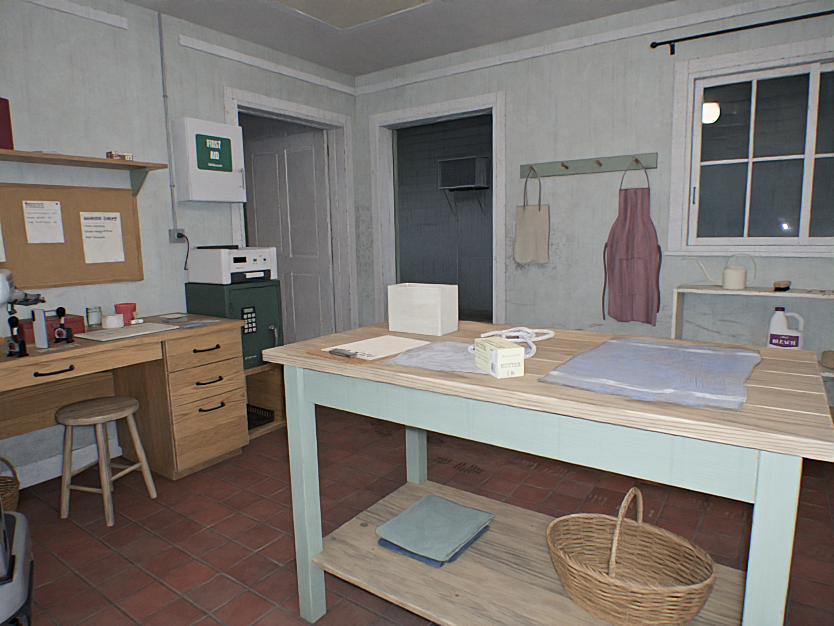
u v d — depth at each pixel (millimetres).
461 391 1132
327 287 4444
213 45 3182
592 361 1279
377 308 4422
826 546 1920
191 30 3076
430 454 2852
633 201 3112
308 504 1556
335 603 1698
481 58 3607
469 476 2583
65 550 2002
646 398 981
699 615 1299
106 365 2230
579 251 3403
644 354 1338
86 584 1799
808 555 1871
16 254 2430
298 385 1493
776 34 2659
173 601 1713
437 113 3848
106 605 1693
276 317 3231
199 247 3106
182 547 2021
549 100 3380
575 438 1061
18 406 2445
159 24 2901
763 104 5146
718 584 1412
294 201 4524
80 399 2672
